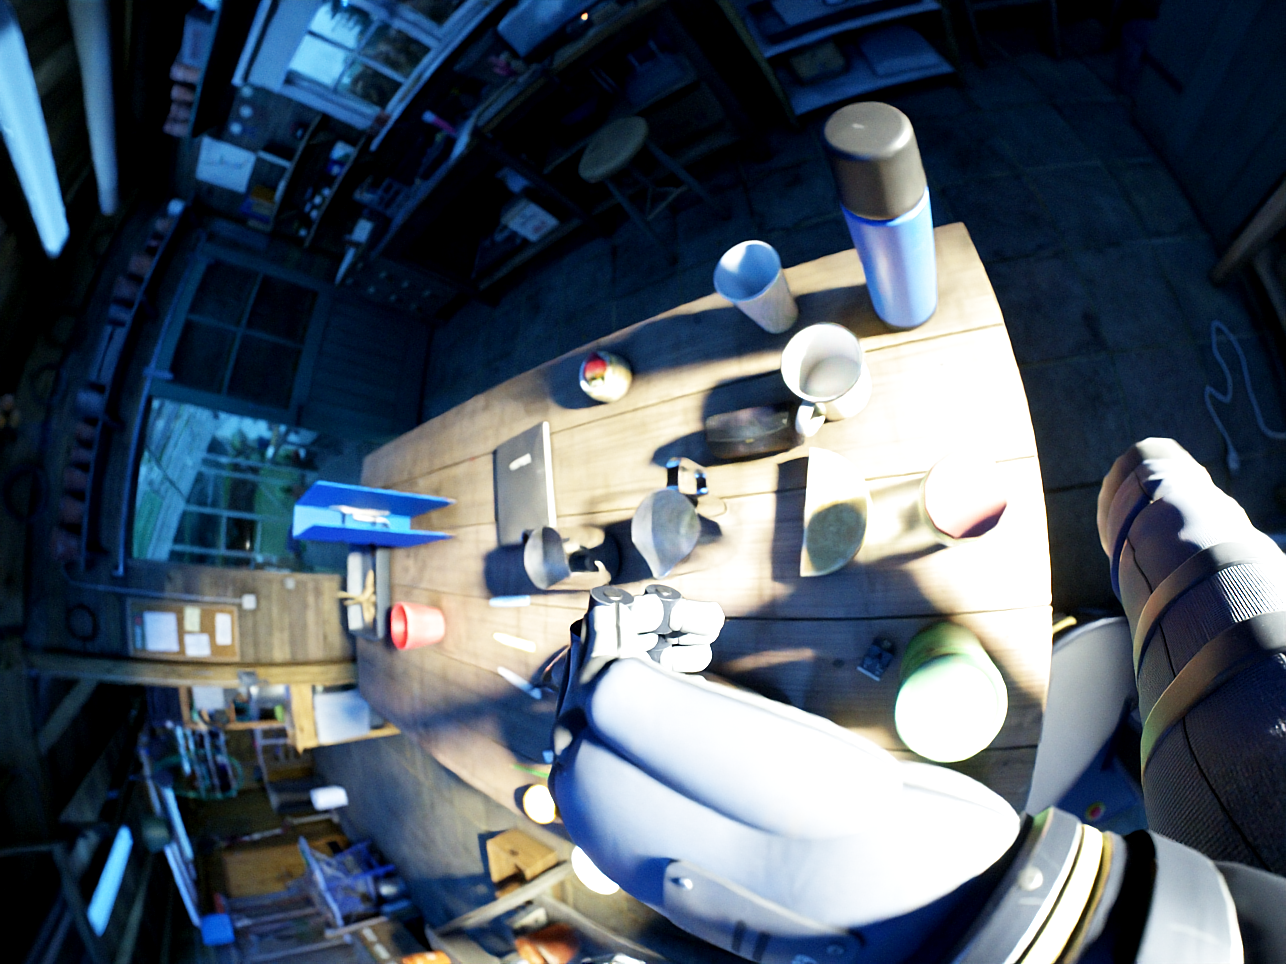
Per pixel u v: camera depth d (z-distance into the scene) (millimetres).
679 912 60
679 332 607
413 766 2535
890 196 232
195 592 1574
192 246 1534
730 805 59
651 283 1738
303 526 833
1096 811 392
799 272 502
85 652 876
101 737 1280
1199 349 474
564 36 980
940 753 228
